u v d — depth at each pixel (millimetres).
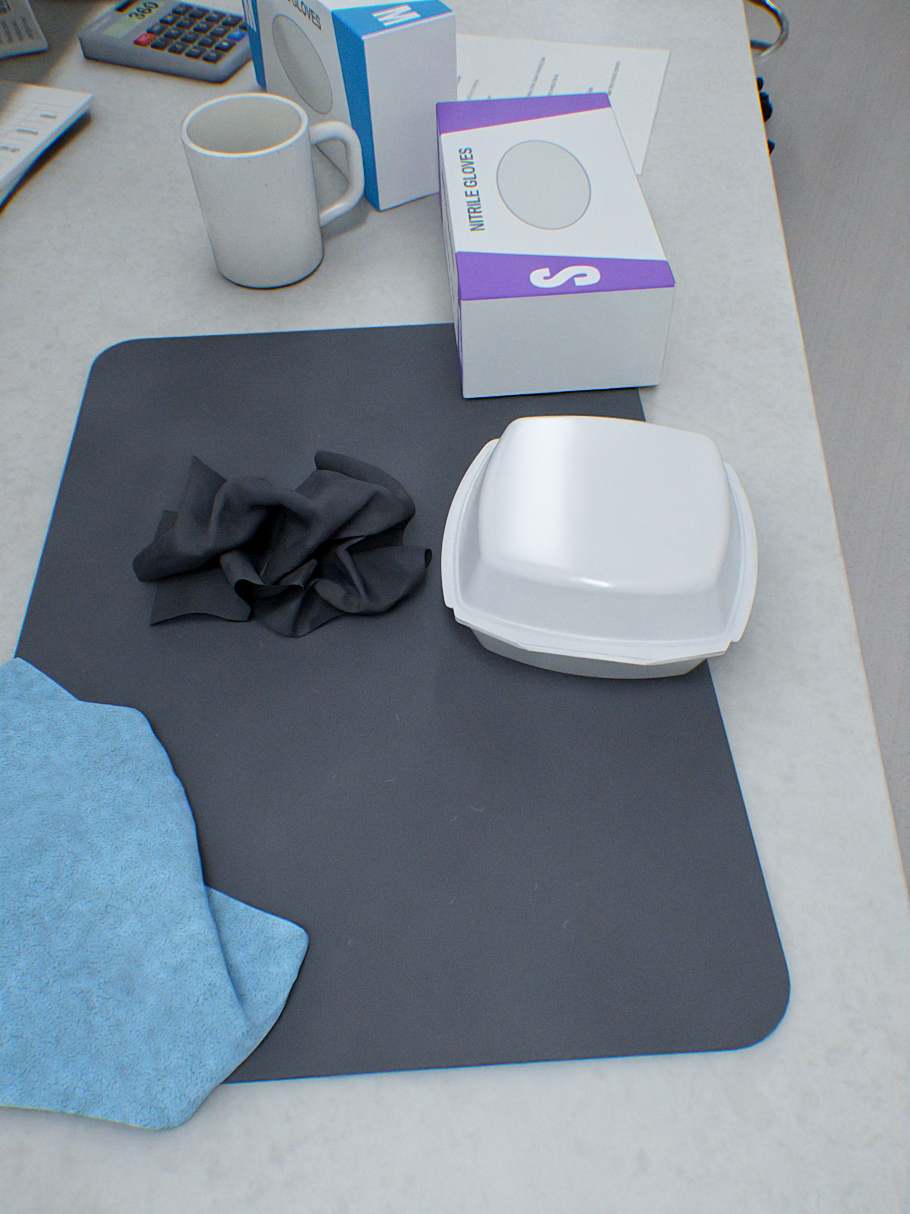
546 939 399
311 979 391
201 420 594
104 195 758
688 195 740
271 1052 375
